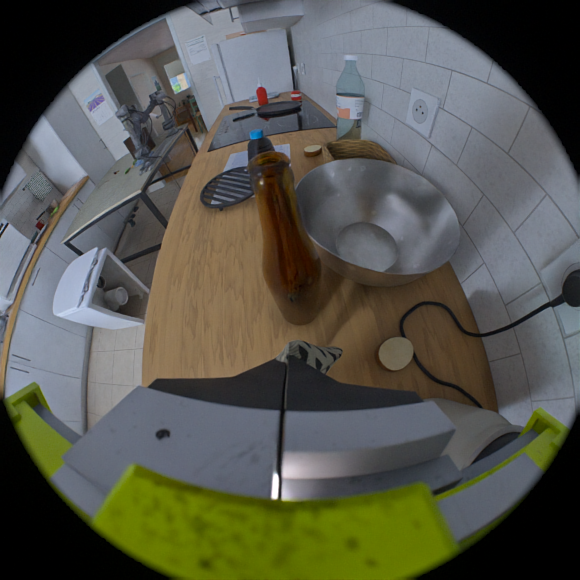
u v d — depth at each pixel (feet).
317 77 2.113
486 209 0.631
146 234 6.070
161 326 1.061
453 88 0.457
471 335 0.747
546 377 0.355
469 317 0.863
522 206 0.423
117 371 3.947
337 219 1.173
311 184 0.993
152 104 3.422
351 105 1.147
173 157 9.205
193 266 1.221
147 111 3.476
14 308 1.769
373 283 0.795
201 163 1.915
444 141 0.723
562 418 0.218
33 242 2.857
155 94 2.942
